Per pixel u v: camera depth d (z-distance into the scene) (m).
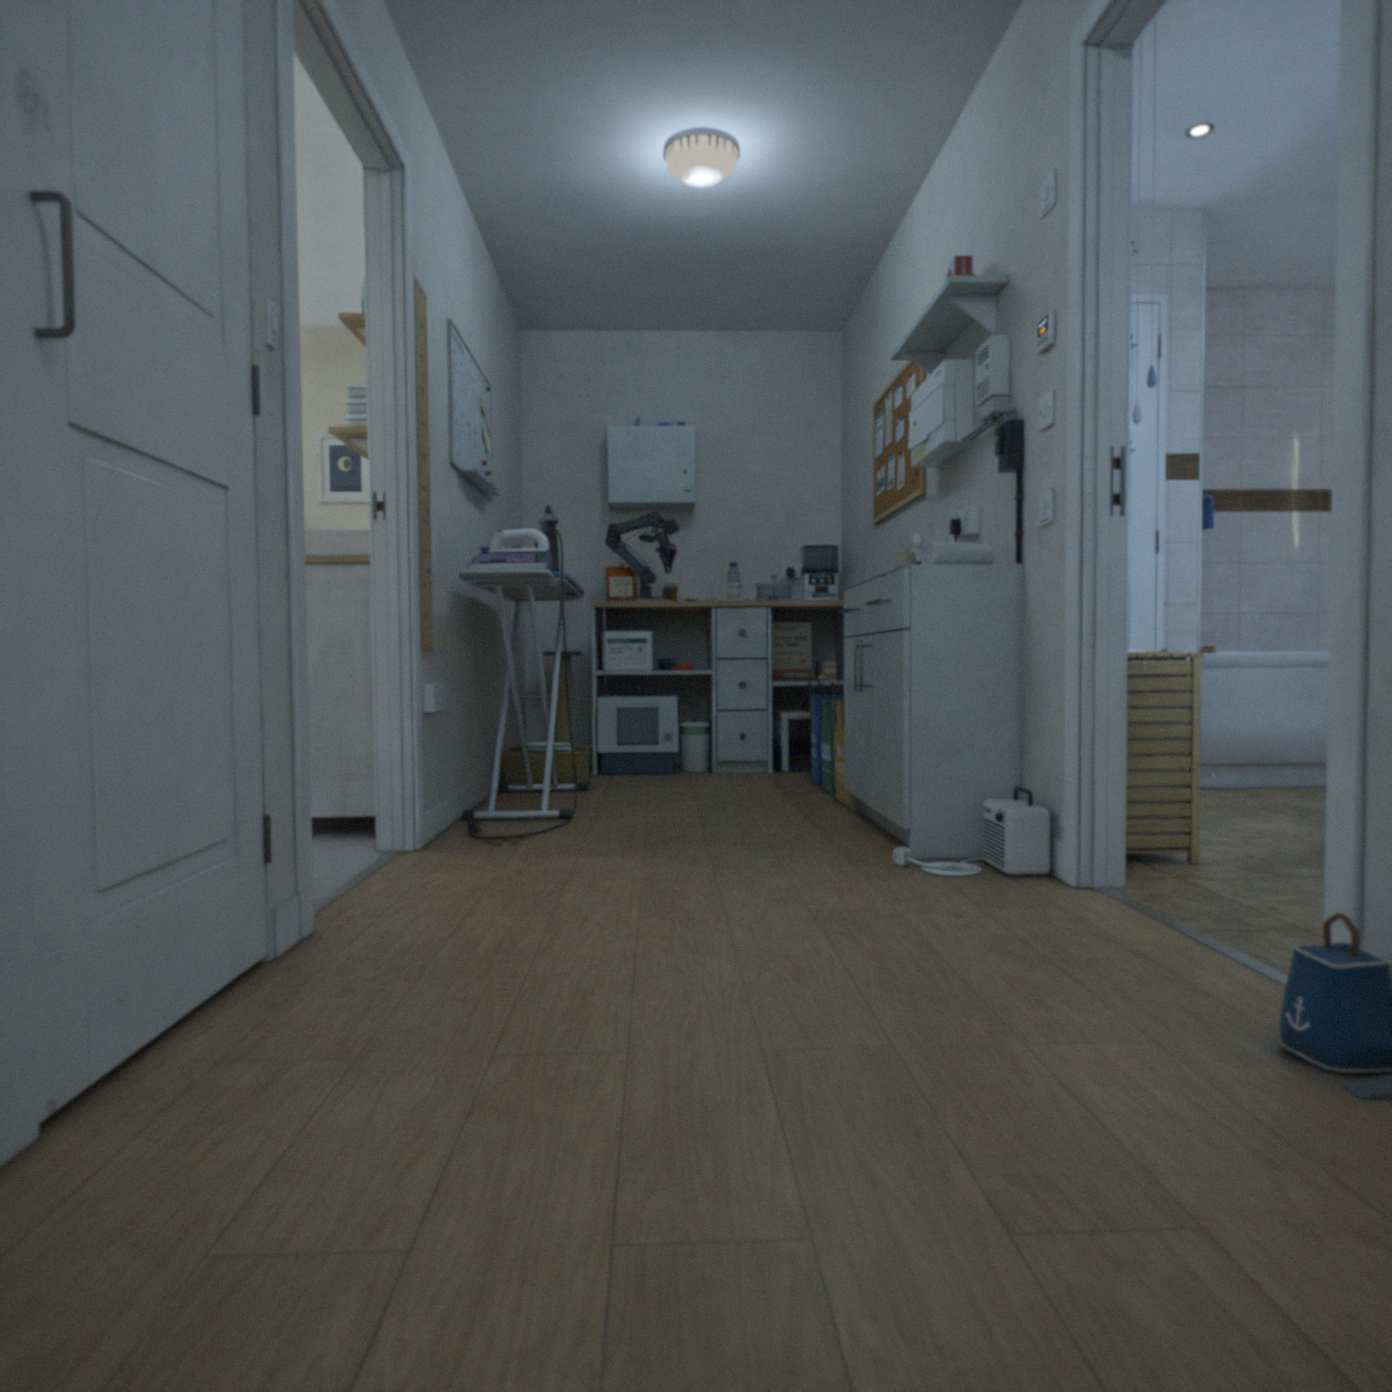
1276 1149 1.061
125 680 1.310
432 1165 1.041
